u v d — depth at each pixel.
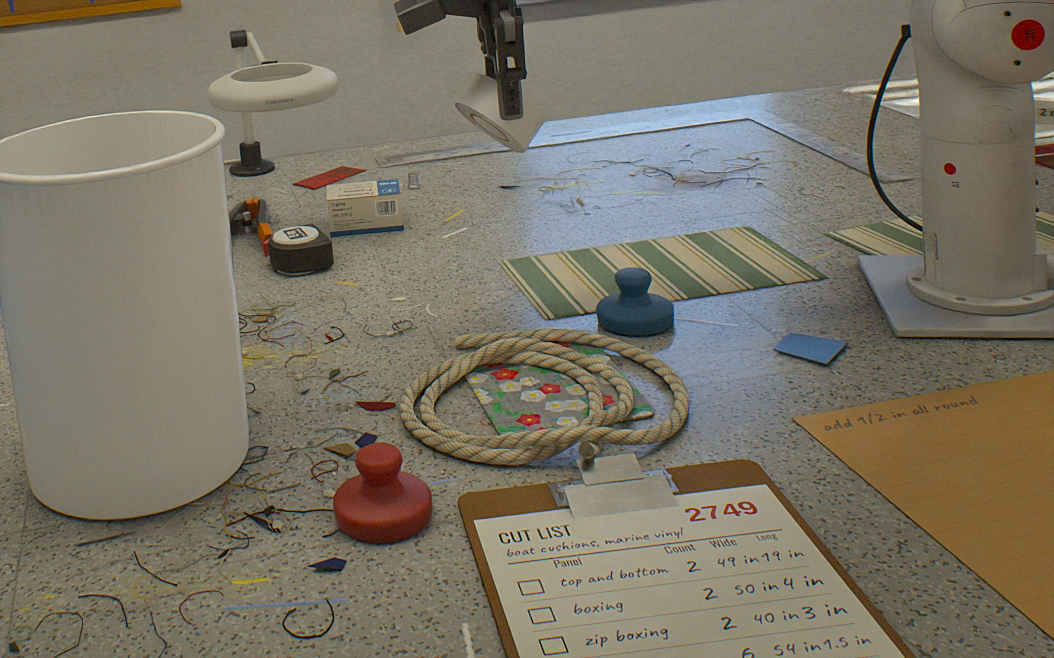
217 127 0.997
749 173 1.621
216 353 0.964
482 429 1.026
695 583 0.795
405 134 3.045
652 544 0.841
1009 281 1.127
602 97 3.097
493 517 0.892
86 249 0.905
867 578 0.790
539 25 3.052
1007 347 1.077
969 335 1.098
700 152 1.731
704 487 0.903
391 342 1.213
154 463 0.936
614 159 1.741
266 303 1.343
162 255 0.921
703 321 1.189
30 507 0.975
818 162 1.638
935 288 1.165
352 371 1.158
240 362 1.008
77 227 0.903
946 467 0.902
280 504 0.944
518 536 0.865
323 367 1.172
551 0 2.997
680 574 0.806
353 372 1.155
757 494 0.887
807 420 0.987
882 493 0.878
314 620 0.803
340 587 0.834
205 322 0.952
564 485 0.922
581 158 1.762
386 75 3.020
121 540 0.916
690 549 0.831
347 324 1.266
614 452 0.970
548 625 0.769
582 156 1.771
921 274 1.200
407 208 1.617
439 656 0.757
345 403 1.096
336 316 1.289
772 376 1.067
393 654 0.763
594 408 1.012
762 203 1.502
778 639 0.736
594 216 1.515
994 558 0.795
